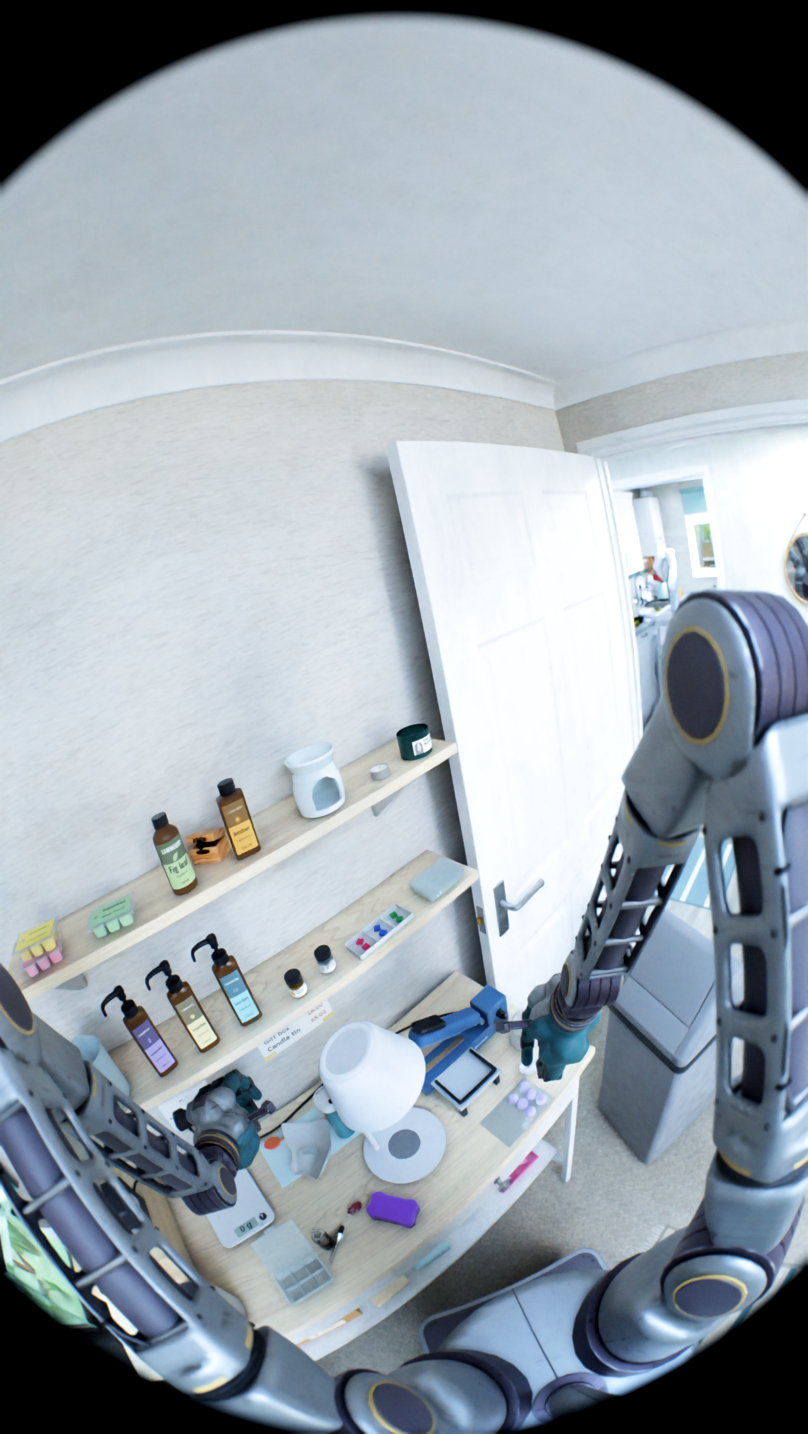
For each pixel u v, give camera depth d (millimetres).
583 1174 1081
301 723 938
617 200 396
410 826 1139
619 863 435
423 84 199
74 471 593
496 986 1189
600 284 689
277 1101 930
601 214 444
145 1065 641
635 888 412
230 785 698
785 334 665
